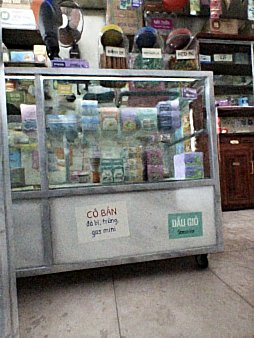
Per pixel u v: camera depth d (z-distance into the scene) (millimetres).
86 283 693
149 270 759
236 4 2098
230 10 2172
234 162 1714
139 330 470
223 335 441
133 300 583
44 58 1792
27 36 1796
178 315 511
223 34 1947
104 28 707
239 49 2154
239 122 2268
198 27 2222
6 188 354
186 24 2201
